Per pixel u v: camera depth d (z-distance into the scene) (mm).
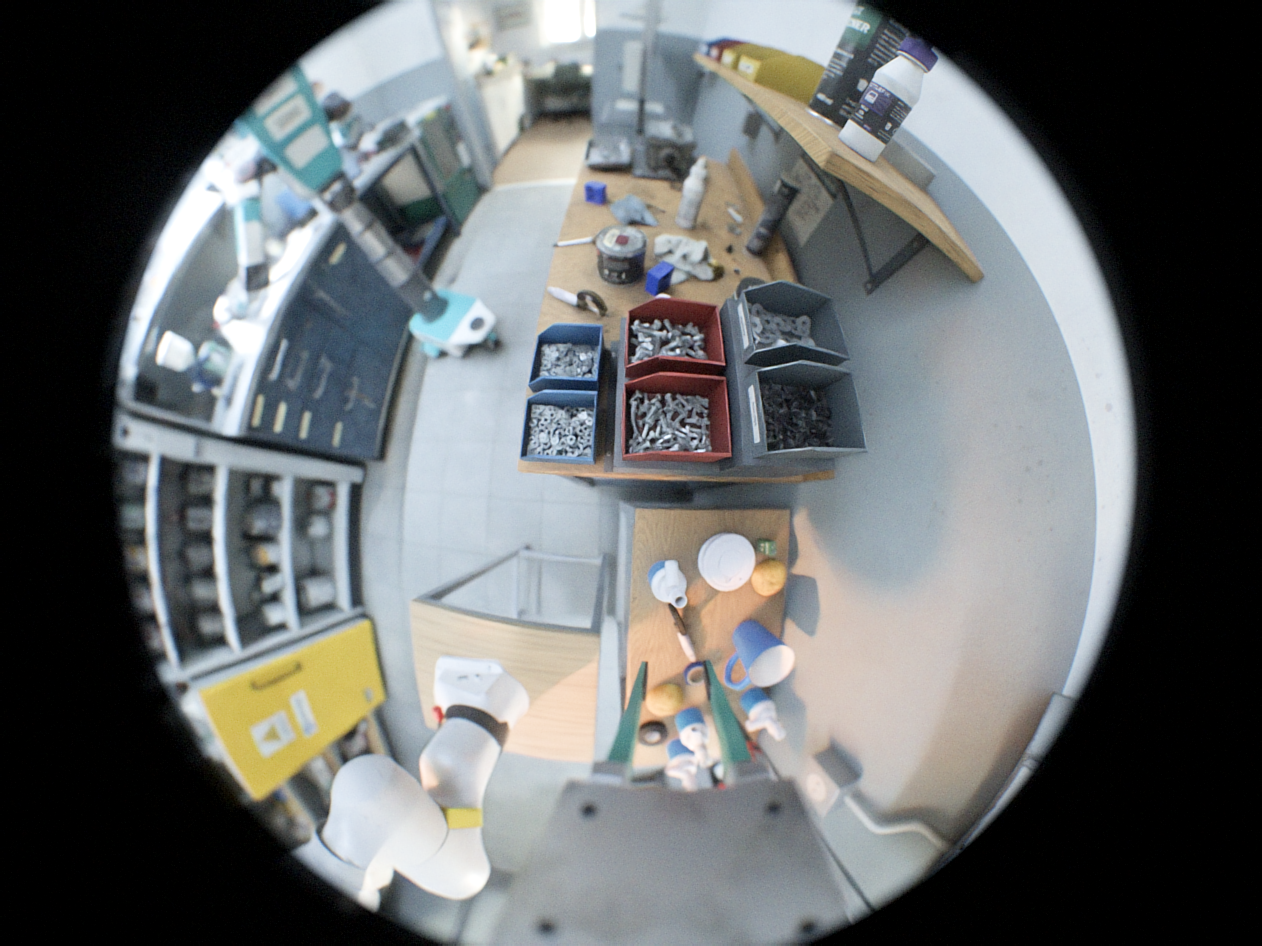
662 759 383
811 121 91
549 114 1991
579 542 1234
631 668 418
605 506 1266
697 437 339
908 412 231
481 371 1330
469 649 418
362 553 1129
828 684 290
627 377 358
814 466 284
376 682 910
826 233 318
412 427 1261
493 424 1292
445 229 1501
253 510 491
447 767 183
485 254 1462
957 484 162
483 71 831
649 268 474
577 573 1212
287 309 458
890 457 263
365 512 1168
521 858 738
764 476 397
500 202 1566
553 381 376
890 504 258
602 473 408
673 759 342
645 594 441
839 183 139
